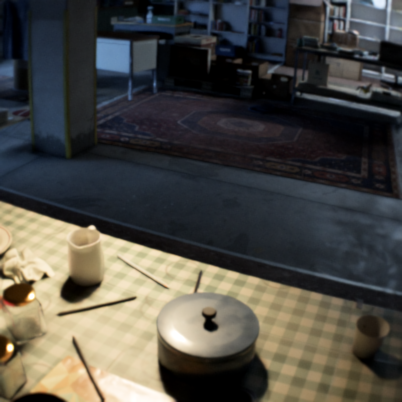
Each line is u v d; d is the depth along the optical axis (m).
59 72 3.445
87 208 2.958
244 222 2.894
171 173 3.539
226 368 0.744
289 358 0.828
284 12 8.797
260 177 3.553
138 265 1.094
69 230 1.222
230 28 9.376
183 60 6.274
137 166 3.633
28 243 1.147
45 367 0.768
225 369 0.745
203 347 0.744
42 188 3.191
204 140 4.260
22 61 4.257
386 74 8.326
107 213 2.912
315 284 2.315
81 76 3.614
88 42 3.584
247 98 5.840
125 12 9.484
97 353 0.818
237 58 6.482
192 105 5.380
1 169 3.464
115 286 1.013
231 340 0.761
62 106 3.548
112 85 6.225
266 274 2.388
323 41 8.703
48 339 0.837
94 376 0.762
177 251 2.556
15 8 3.899
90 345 0.836
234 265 2.455
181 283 1.039
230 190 3.313
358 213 3.071
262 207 3.093
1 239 1.130
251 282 1.053
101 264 1.005
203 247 2.606
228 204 3.111
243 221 2.906
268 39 9.146
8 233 1.147
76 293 0.979
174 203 3.086
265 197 3.236
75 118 3.673
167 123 4.687
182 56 6.214
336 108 5.742
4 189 3.138
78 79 3.587
